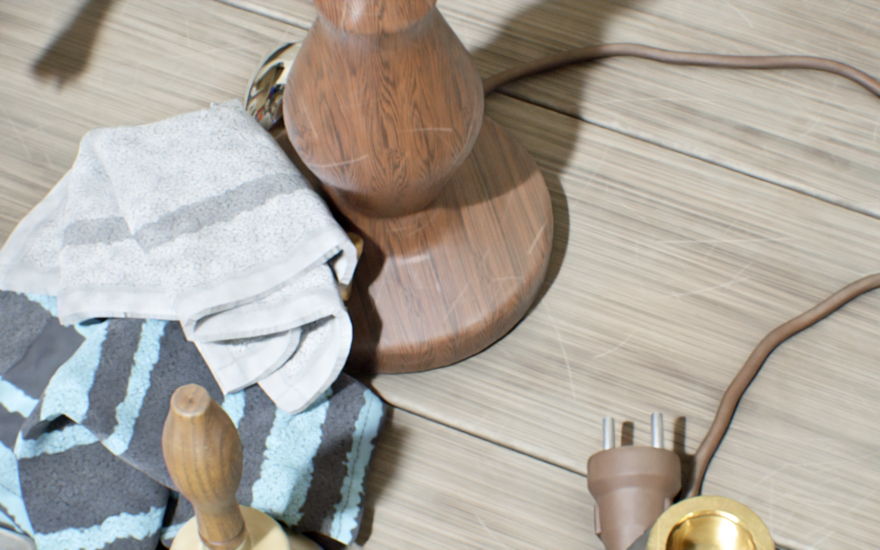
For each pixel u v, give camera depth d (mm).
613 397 932
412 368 931
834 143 1004
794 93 1019
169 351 891
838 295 952
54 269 920
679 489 889
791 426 924
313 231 897
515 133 1007
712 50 1033
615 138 1006
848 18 1044
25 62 1031
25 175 996
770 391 933
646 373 938
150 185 913
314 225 898
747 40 1036
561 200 987
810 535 896
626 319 953
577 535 897
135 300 888
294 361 904
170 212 901
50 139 1007
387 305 924
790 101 1017
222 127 941
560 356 943
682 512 624
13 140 1007
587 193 989
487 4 1049
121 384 871
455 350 929
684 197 988
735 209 984
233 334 878
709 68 1027
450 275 930
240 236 897
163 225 895
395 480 911
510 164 965
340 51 843
